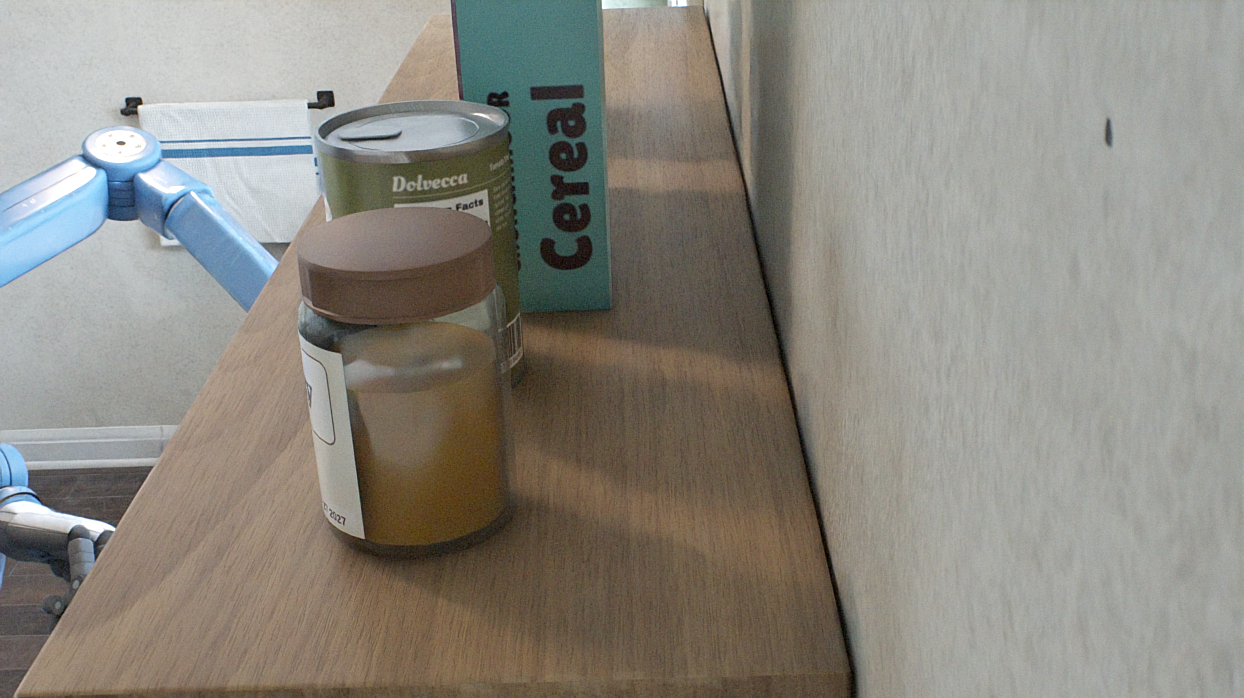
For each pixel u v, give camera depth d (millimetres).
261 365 655
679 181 877
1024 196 229
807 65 528
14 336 3964
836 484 482
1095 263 193
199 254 2118
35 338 3967
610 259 691
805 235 554
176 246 3860
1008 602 248
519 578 491
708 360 644
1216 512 154
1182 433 163
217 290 3911
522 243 684
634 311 697
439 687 441
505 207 597
